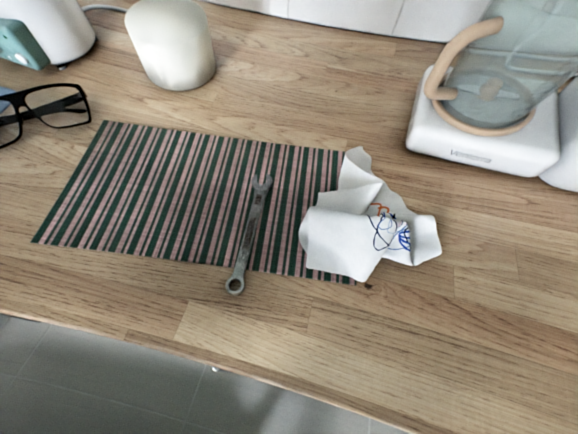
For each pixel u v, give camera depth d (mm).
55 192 411
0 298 347
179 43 443
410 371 320
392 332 337
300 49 569
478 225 402
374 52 568
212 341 327
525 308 354
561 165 406
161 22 462
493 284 366
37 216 393
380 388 312
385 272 368
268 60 552
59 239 377
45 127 462
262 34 586
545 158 396
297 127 478
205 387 1099
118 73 523
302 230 371
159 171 429
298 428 1051
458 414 305
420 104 441
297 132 473
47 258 368
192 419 1057
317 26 602
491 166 425
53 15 471
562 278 372
